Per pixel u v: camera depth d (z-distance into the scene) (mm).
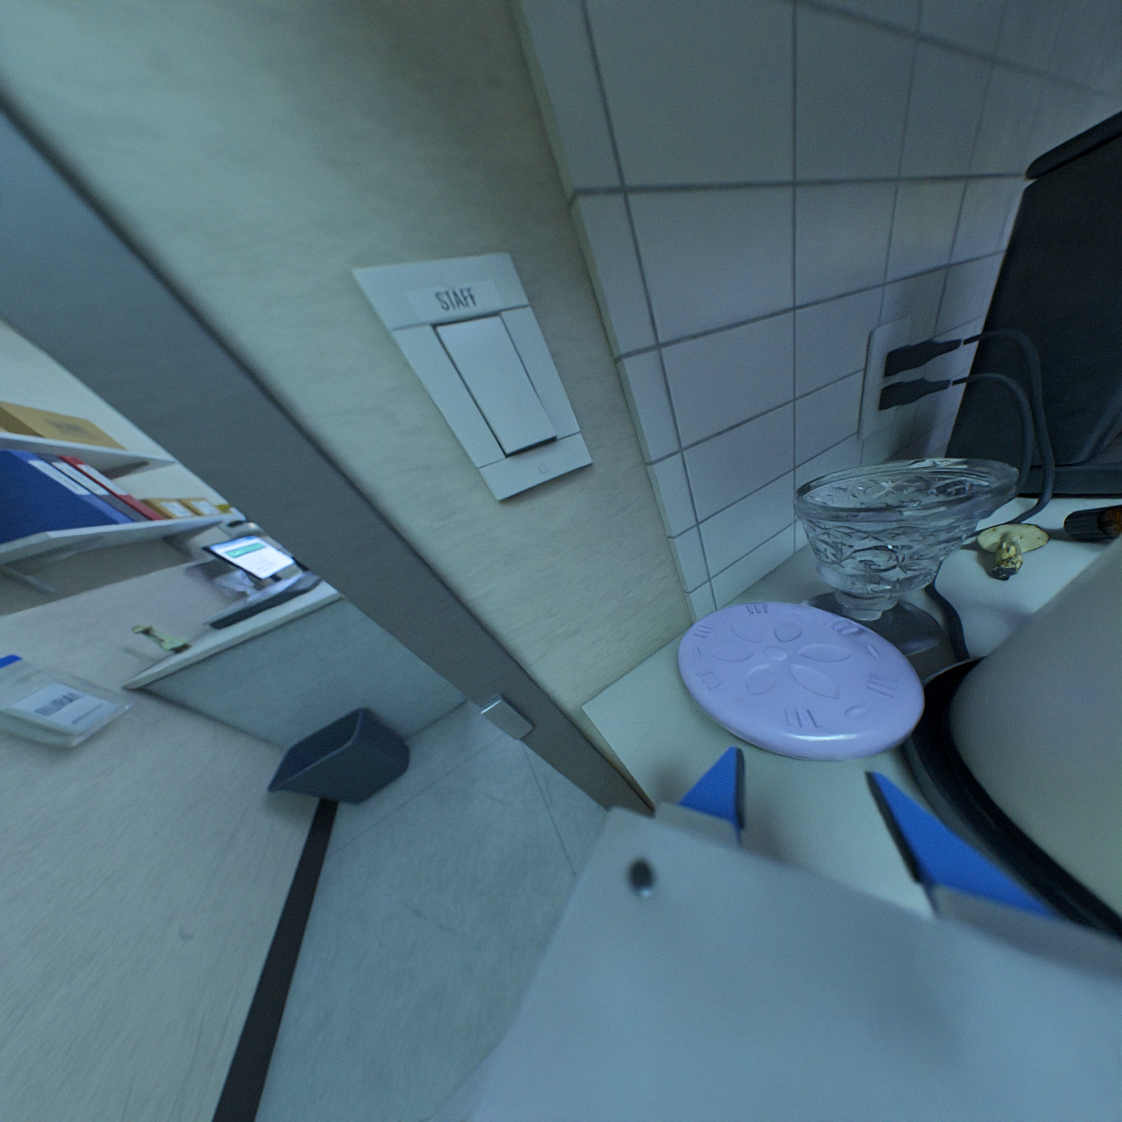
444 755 1230
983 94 246
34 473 817
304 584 1276
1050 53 274
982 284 363
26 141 71
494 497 164
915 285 289
